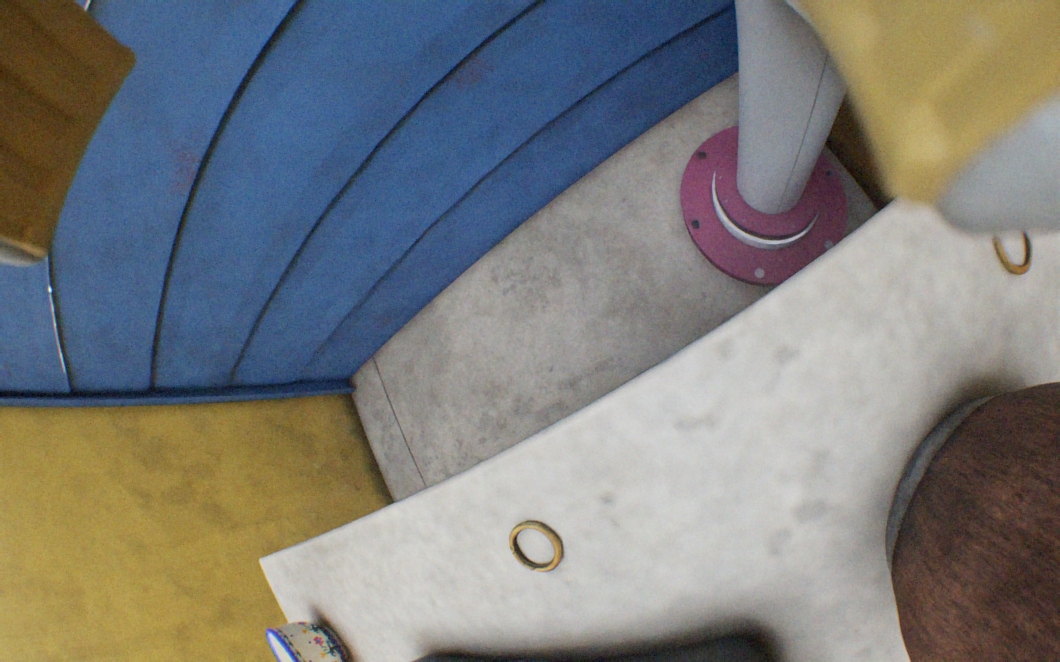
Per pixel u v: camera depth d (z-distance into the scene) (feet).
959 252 0.325
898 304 0.383
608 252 3.524
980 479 0.170
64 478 1.109
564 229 3.741
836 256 0.433
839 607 0.369
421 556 0.752
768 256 2.729
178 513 2.158
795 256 2.622
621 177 3.492
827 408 0.430
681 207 3.083
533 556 0.624
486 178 3.023
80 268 1.046
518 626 0.630
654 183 3.341
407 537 0.773
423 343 4.519
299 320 3.273
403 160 2.353
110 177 0.909
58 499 0.950
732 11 2.123
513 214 3.714
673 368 0.539
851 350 0.418
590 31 1.988
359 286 3.385
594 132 3.085
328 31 1.227
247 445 3.325
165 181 1.234
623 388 0.577
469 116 2.289
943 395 0.336
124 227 1.191
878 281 0.400
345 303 3.493
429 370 4.454
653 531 0.532
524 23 1.759
